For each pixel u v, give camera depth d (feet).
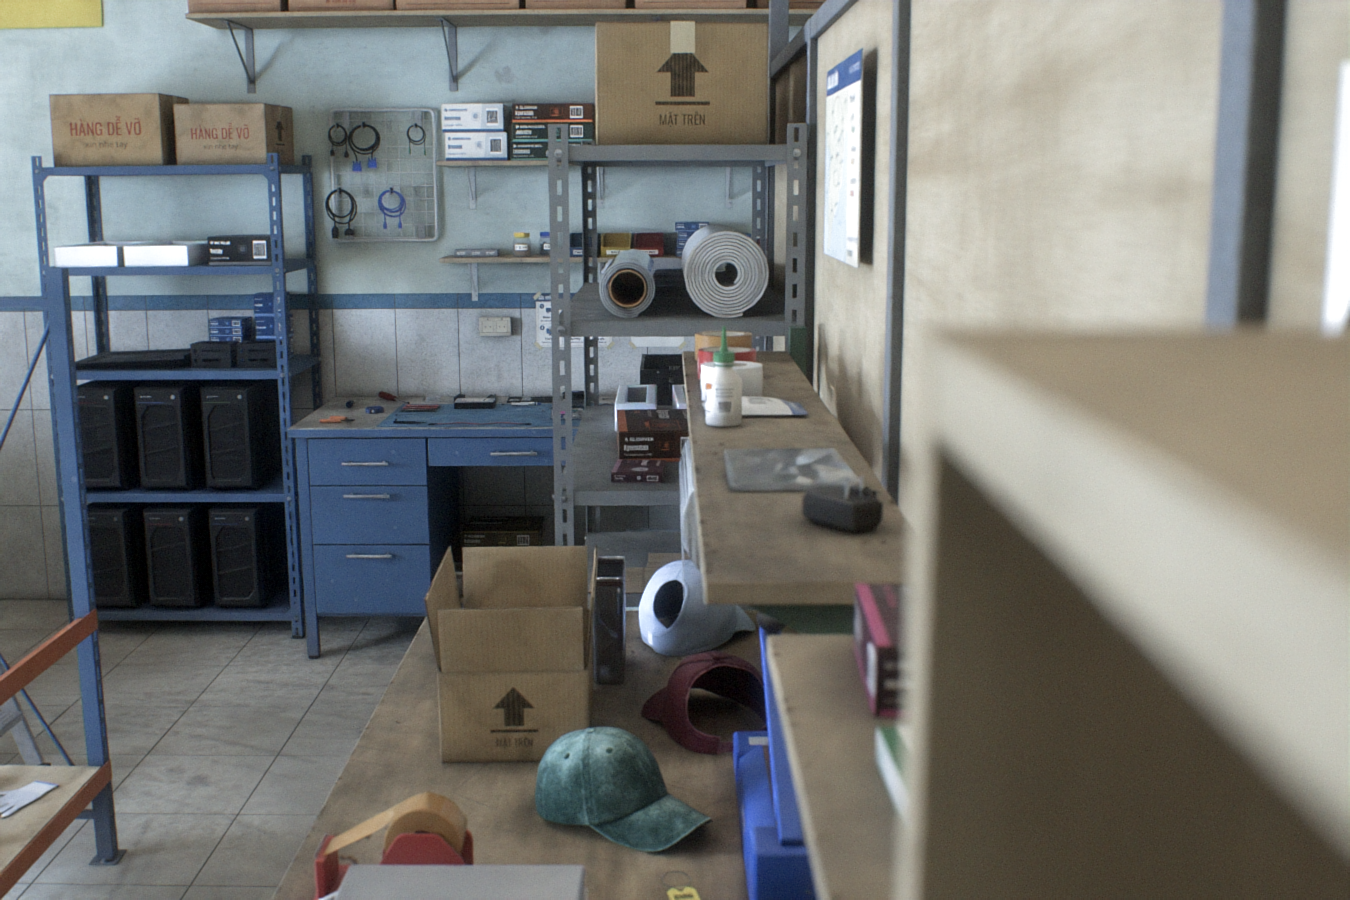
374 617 18.071
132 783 13.005
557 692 6.664
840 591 3.719
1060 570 0.881
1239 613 0.396
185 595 17.161
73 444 10.816
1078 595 0.884
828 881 2.179
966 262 4.415
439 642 6.732
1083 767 0.906
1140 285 2.783
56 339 10.660
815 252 8.897
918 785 0.909
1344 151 1.894
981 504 0.872
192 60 17.487
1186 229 2.530
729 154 8.779
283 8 16.476
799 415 6.350
